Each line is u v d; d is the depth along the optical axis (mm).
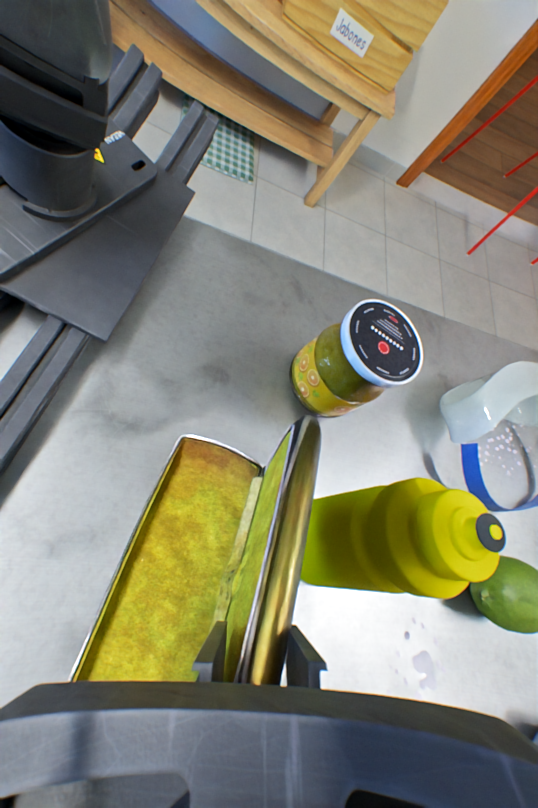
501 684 440
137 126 448
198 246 449
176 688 90
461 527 256
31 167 301
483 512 273
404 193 2197
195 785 76
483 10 1688
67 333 338
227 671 168
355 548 298
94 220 362
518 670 453
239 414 409
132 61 443
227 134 1760
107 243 364
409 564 266
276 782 76
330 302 506
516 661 456
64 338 336
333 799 75
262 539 193
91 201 351
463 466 479
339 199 1971
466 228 2335
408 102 1882
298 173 1905
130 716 78
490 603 422
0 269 311
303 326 477
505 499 526
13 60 232
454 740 78
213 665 107
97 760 77
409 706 90
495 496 521
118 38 1490
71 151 307
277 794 75
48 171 303
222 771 76
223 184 1698
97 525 328
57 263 340
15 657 288
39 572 305
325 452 438
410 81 1821
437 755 78
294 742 77
